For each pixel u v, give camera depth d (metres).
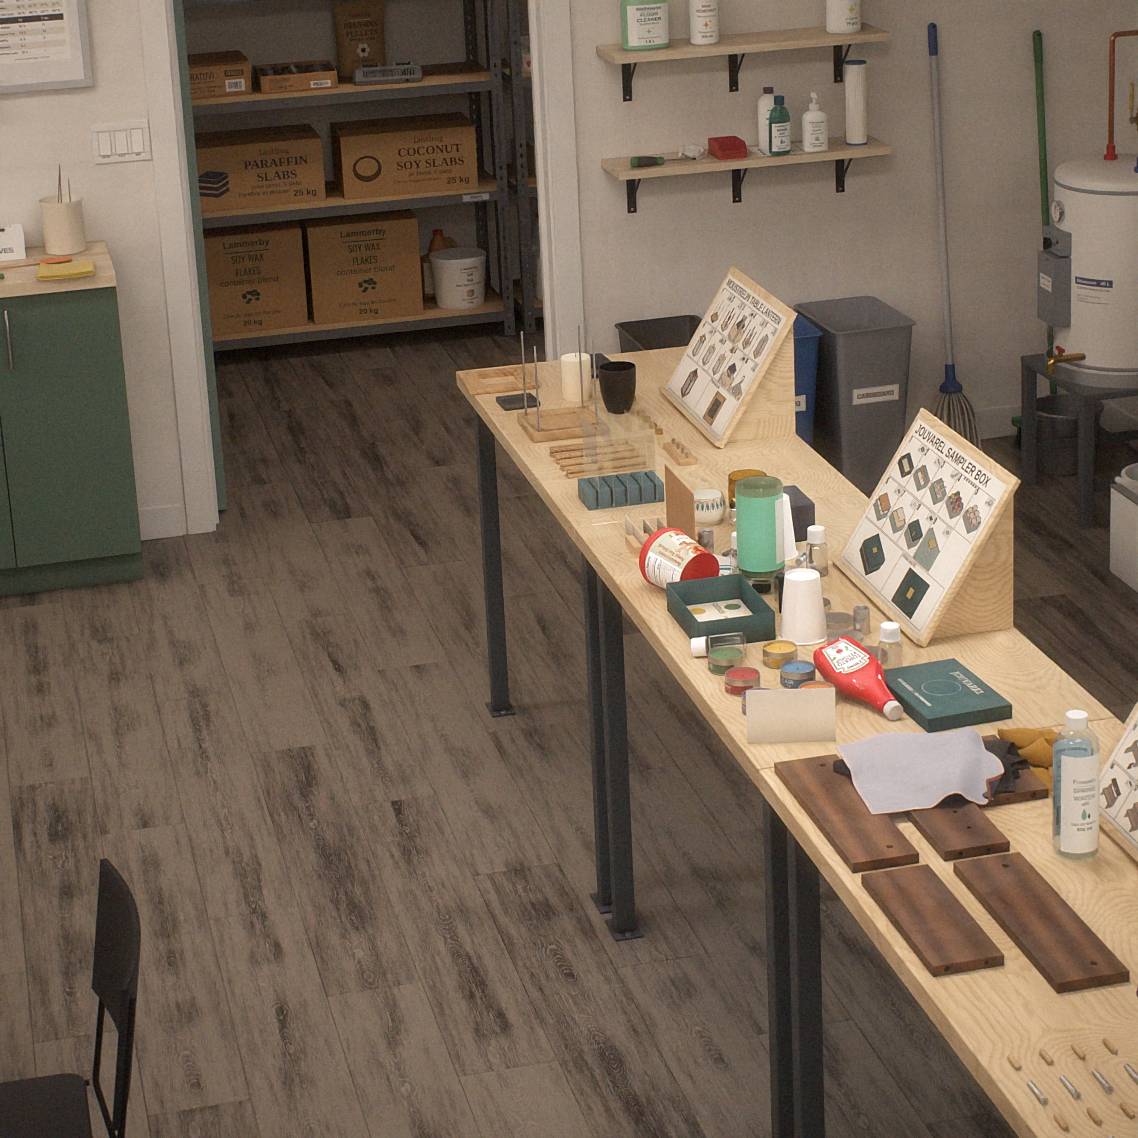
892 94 8.058
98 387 7.314
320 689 6.713
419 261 9.823
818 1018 4.146
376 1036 5.054
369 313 9.840
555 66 7.777
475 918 5.493
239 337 9.692
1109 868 3.721
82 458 7.358
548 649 6.899
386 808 6.022
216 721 6.548
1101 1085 3.183
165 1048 5.048
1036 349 8.405
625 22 7.652
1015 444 8.368
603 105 7.856
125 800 6.129
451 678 6.741
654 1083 4.846
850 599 4.767
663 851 5.747
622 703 5.253
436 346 9.823
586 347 8.050
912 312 8.270
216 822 5.993
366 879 5.686
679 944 5.345
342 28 9.806
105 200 7.589
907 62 8.042
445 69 9.902
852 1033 4.981
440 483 8.265
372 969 5.305
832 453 8.025
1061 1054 3.255
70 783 6.235
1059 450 8.019
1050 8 8.102
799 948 4.103
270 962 5.353
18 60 7.409
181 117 7.639
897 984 5.149
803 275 8.151
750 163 7.779
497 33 9.588
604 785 5.432
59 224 7.425
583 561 5.310
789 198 8.072
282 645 7.015
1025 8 8.083
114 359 7.303
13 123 7.469
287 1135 4.737
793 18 7.920
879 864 3.749
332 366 9.626
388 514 8.002
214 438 8.011
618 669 5.231
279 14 9.862
